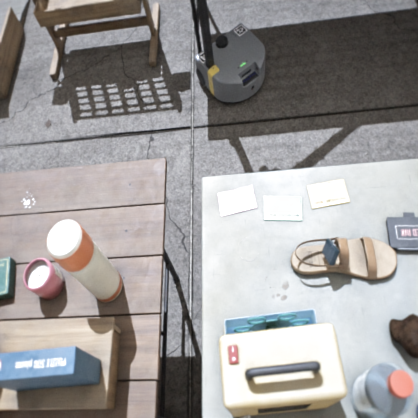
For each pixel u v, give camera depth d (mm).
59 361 750
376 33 2265
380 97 2078
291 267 1007
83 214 1163
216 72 2099
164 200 1147
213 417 891
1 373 756
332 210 1056
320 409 867
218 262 1041
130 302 1030
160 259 1068
